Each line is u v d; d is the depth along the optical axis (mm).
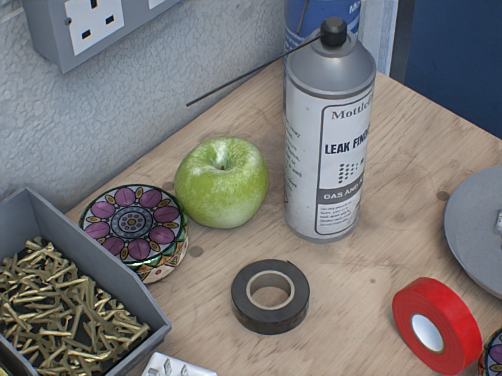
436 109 840
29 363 570
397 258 718
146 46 723
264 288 700
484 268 694
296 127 644
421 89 1089
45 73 648
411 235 735
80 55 612
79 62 615
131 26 638
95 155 748
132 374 647
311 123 629
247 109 842
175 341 667
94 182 766
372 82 619
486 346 613
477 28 962
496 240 713
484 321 674
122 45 699
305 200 696
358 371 647
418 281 623
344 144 643
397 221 745
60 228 672
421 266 712
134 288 630
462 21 972
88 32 605
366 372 646
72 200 755
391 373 645
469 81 1020
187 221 707
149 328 650
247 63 855
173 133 826
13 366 615
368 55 621
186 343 665
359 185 699
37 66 637
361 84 609
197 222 726
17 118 650
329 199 688
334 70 599
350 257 720
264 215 752
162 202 708
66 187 740
